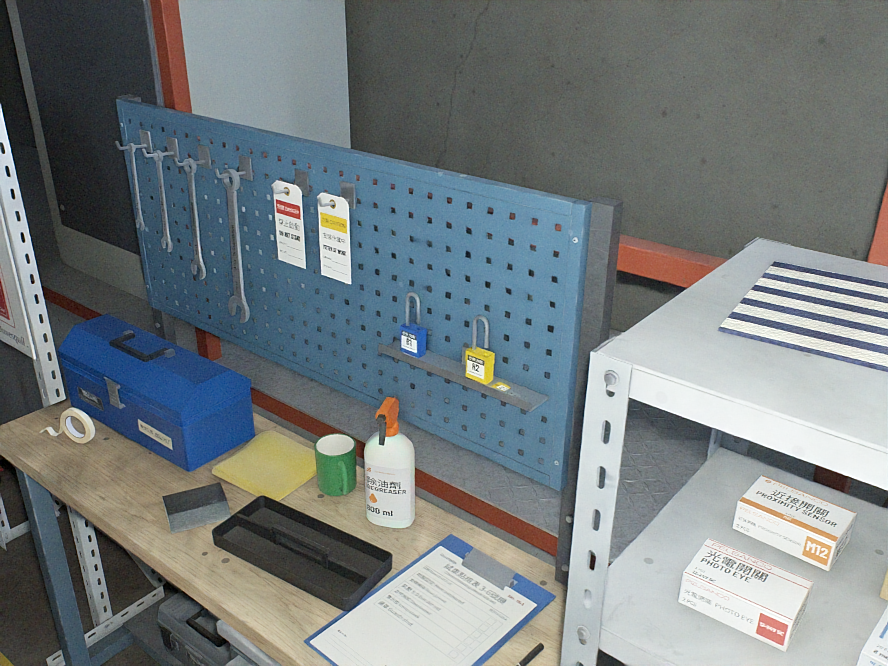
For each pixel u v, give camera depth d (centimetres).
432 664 124.1
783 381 69.6
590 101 203.9
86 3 198.0
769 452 167.3
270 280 159.2
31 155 371.9
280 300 159.4
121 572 263.9
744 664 81.0
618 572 92.2
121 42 194.4
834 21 165.1
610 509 78.9
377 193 133.3
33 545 275.0
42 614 247.8
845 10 163.3
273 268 157.3
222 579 140.4
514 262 120.5
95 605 236.1
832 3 164.3
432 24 225.7
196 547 147.5
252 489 160.9
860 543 97.1
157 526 152.6
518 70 213.7
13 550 272.8
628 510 150.1
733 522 100.2
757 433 66.9
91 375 178.3
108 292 236.0
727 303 84.0
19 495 298.8
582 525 81.8
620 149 203.2
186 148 161.8
